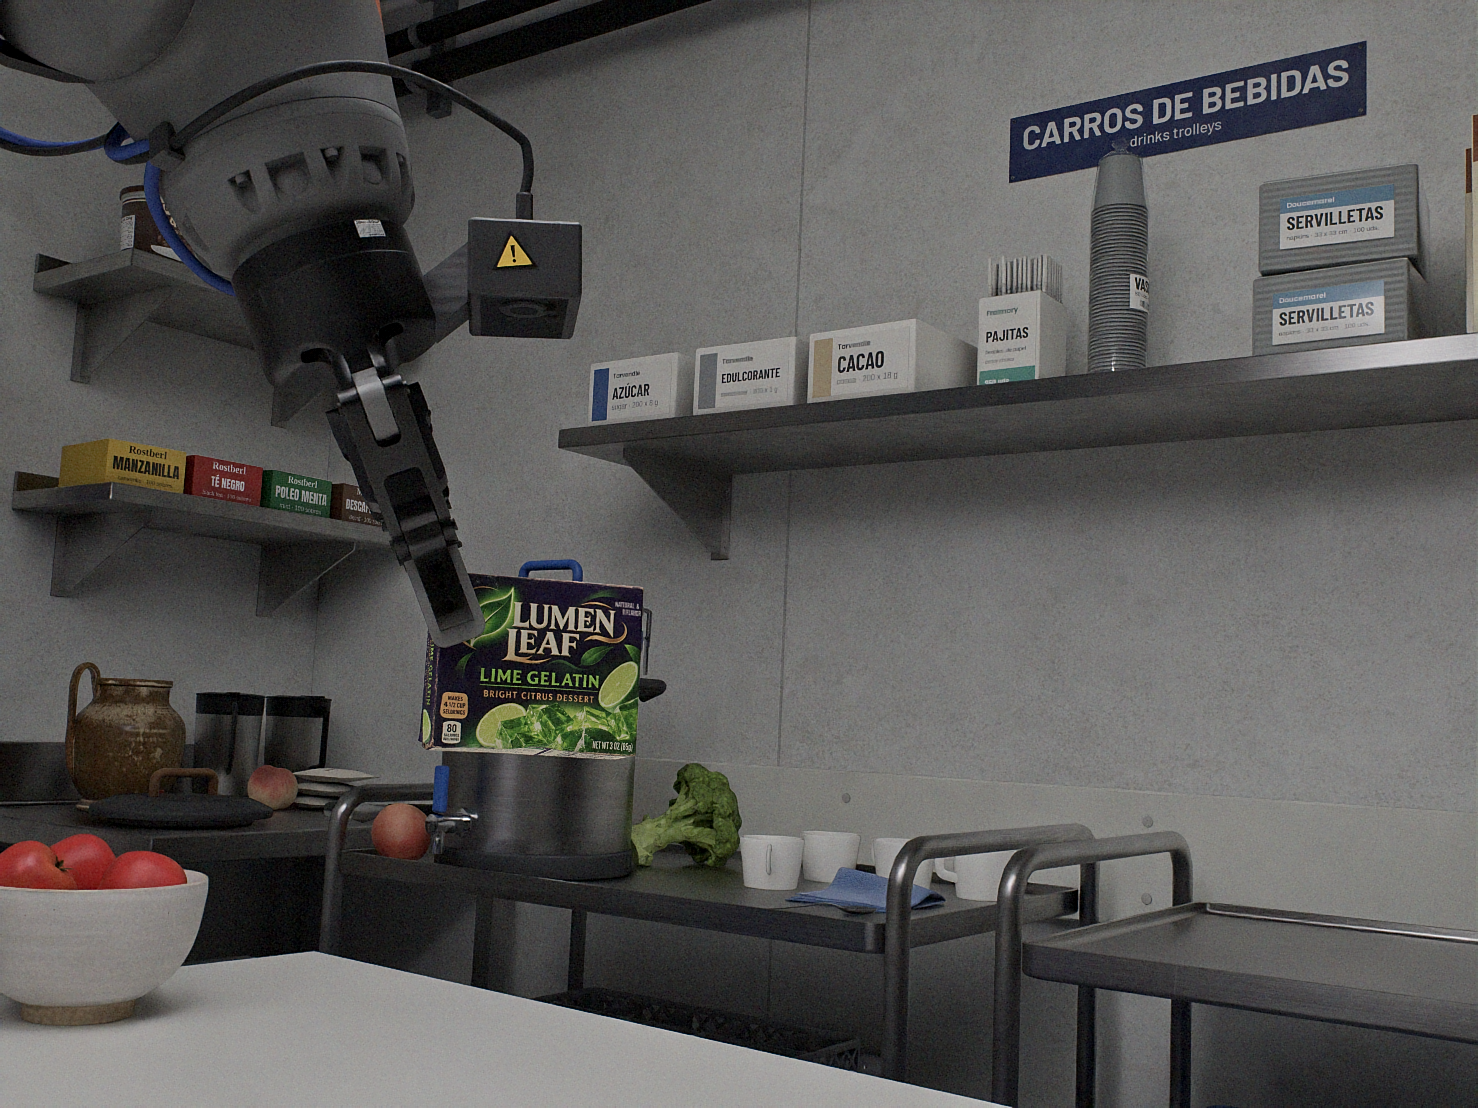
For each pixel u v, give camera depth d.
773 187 2.417
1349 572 1.824
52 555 2.522
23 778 2.437
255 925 2.839
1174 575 1.953
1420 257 1.639
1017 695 2.065
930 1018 2.088
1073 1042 1.962
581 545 2.577
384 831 1.914
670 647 2.436
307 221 0.579
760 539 2.354
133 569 2.646
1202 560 1.933
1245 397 1.697
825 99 2.375
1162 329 2.001
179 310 2.590
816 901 1.698
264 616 2.867
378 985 1.190
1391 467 1.809
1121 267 1.879
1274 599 1.874
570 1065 0.950
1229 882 1.848
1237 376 1.631
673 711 2.417
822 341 1.981
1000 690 2.081
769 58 2.452
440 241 2.883
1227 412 1.779
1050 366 1.935
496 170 2.812
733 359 2.063
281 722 2.702
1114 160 1.905
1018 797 2.026
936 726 2.133
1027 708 2.054
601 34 2.600
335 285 0.572
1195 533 1.943
